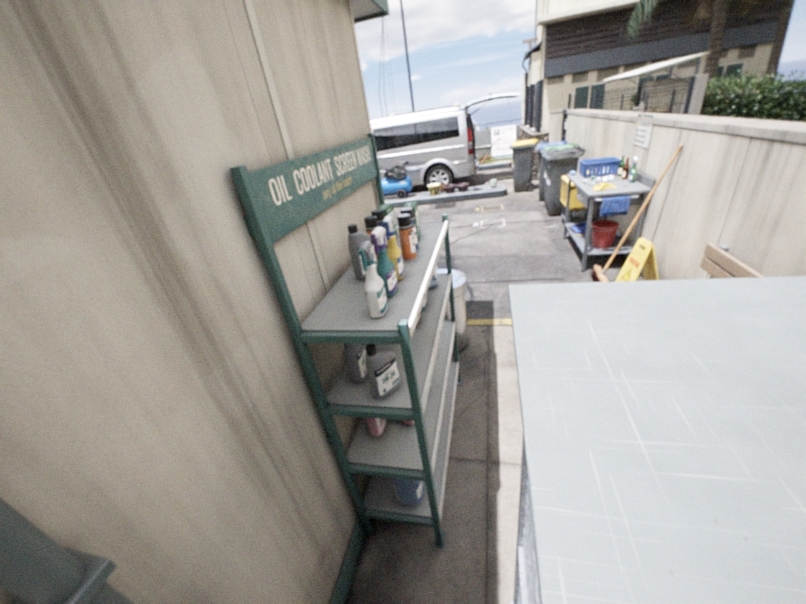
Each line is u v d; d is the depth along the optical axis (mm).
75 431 540
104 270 586
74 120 543
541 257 4381
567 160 5248
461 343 2894
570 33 12289
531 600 676
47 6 506
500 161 10957
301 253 1210
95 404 569
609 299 531
